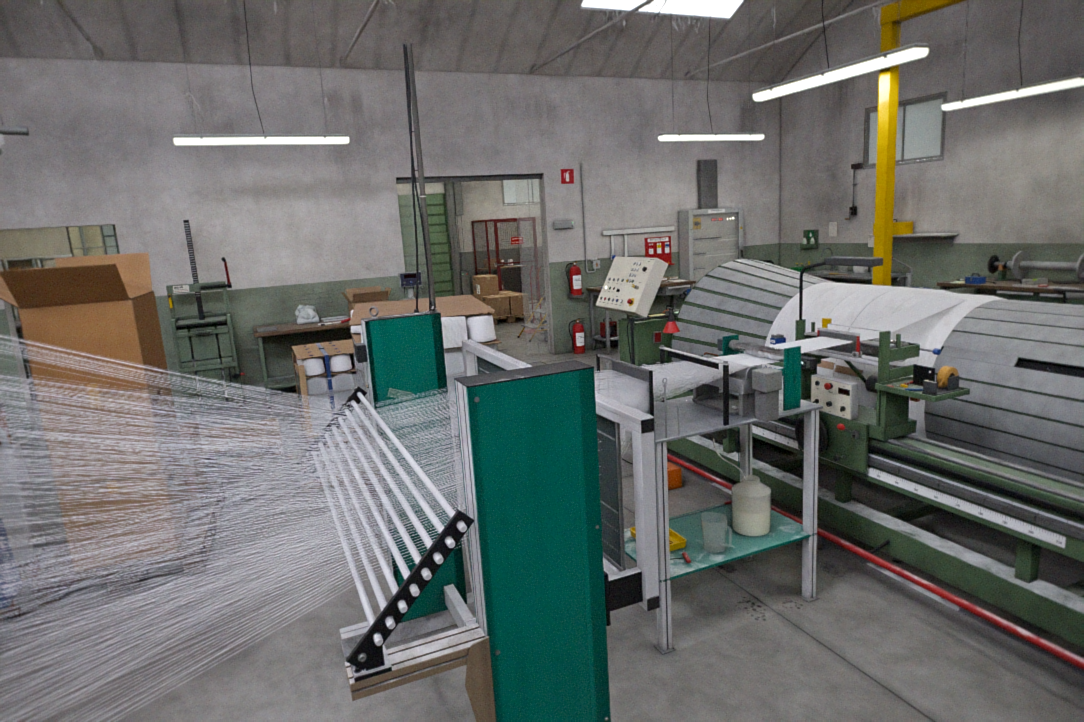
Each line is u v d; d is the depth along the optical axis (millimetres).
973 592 2957
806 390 3709
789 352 2973
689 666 2807
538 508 1657
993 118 7684
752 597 3281
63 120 6950
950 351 3369
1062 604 2623
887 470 3191
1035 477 2709
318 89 7874
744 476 3200
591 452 1694
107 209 7221
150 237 7421
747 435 3492
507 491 1615
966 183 8067
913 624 2996
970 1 7743
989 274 7962
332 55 7744
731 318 4736
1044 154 7253
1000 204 7740
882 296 3958
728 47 9455
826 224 10071
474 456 1566
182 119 7372
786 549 3724
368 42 7722
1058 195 7183
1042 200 7332
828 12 9281
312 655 3035
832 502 3648
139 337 3588
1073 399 2839
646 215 9910
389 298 8580
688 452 4836
